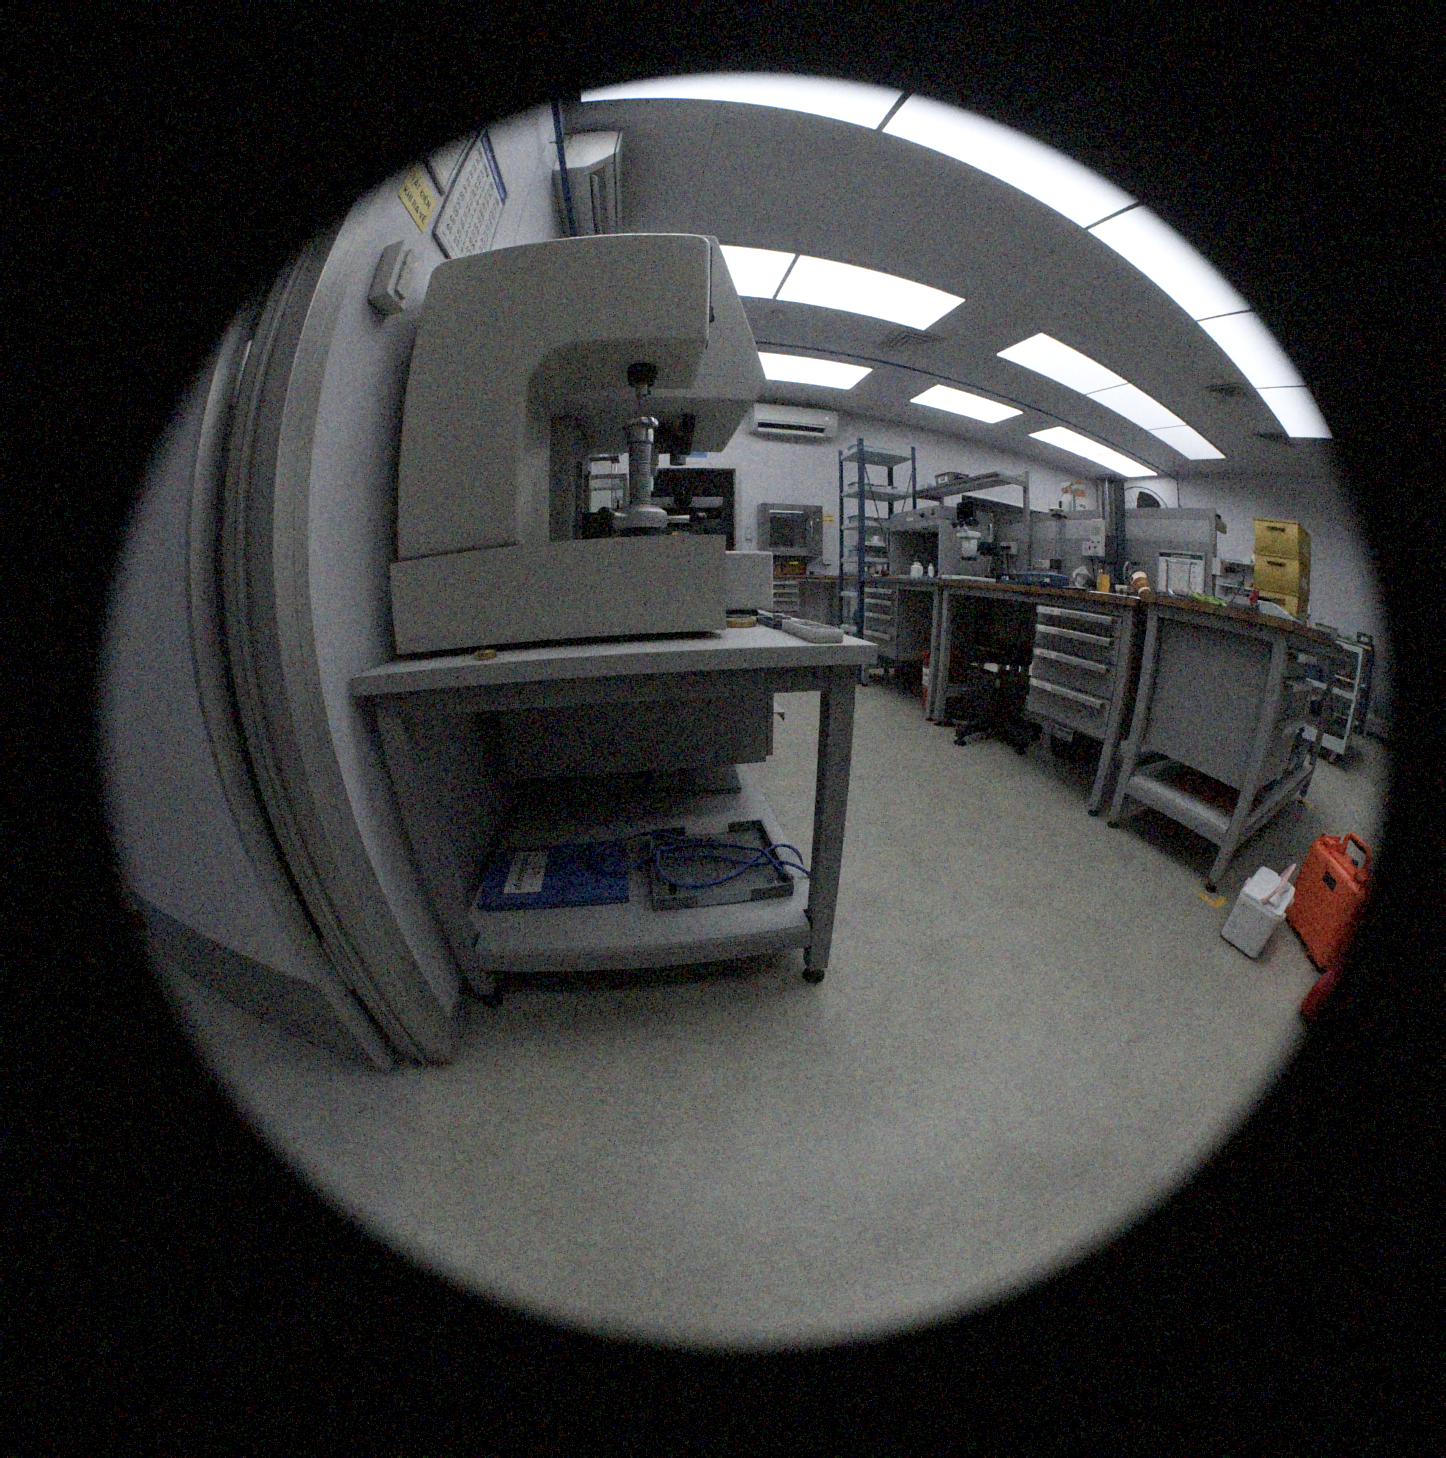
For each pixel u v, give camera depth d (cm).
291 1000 42.0
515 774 102.2
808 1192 39.4
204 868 34.0
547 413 66.8
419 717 70.5
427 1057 53.2
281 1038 43.3
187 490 20.7
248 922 37.1
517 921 73.6
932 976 79.9
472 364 48.3
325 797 41.3
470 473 53.9
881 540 533.3
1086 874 104.3
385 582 57.7
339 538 43.7
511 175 50.7
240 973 40.2
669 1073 60.8
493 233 58.9
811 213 141.1
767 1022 72.2
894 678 353.0
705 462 468.9
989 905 99.2
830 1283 24.3
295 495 32.4
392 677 49.5
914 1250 27.3
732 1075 60.9
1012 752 197.2
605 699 58.3
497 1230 27.3
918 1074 58.0
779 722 245.9
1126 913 85.4
